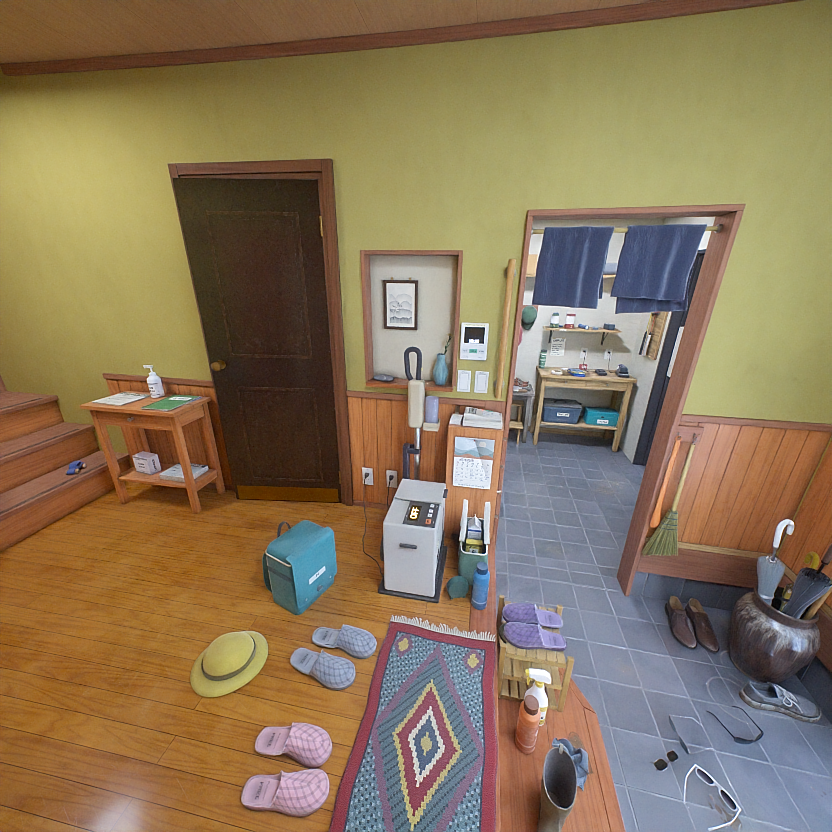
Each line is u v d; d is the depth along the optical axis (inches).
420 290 77.37
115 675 55.70
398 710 51.22
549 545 105.69
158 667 56.76
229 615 65.17
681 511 79.89
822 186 57.71
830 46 52.61
